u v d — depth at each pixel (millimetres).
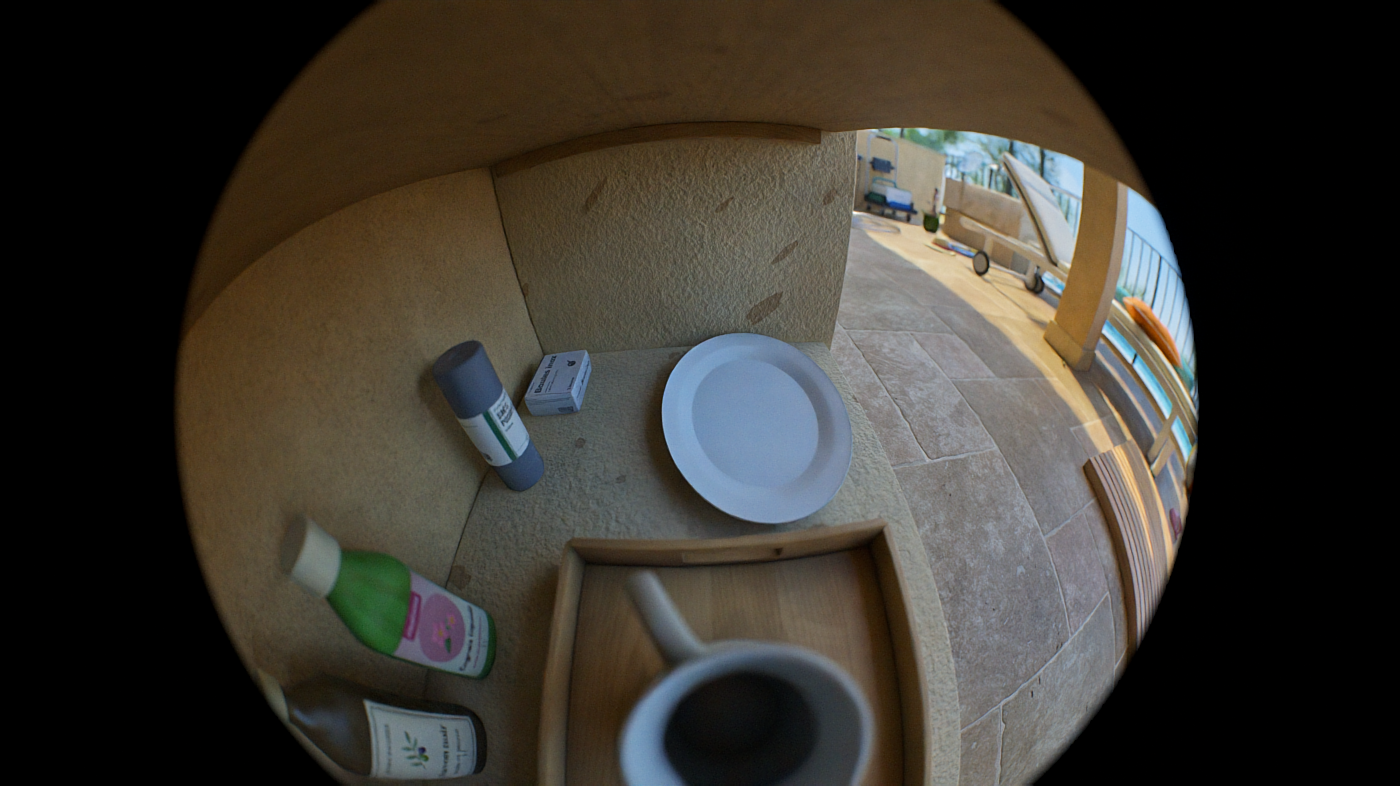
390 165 108
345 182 79
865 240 1494
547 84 100
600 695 188
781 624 229
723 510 304
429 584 171
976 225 1123
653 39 70
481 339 392
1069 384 501
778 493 327
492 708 167
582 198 397
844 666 189
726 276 490
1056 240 612
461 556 293
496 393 290
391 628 110
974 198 1597
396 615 120
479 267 371
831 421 391
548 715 148
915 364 602
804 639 215
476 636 195
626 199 402
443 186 257
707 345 531
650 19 51
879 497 322
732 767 118
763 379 481
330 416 150
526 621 244
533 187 375
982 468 382
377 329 205
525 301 517
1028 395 492
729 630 231
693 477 340
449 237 295
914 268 1148
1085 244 336
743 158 359
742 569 273
